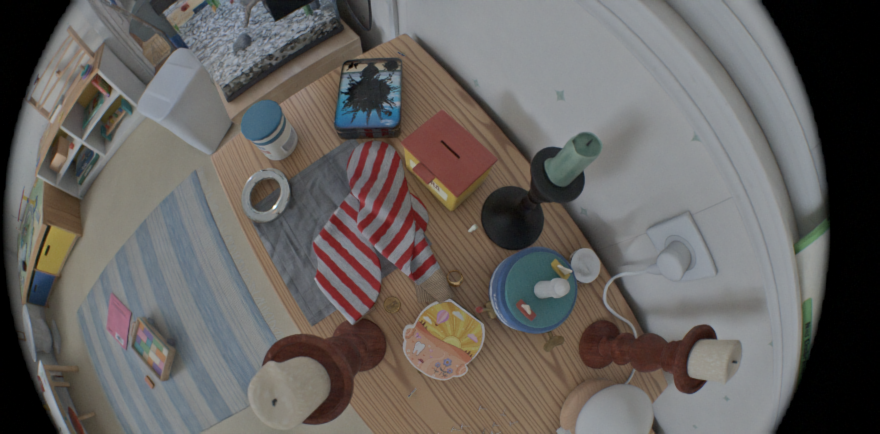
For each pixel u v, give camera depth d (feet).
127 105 4.367
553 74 1.112
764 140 0.377
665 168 0.869
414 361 1.343
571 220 1.550
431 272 1.473
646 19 0.364
